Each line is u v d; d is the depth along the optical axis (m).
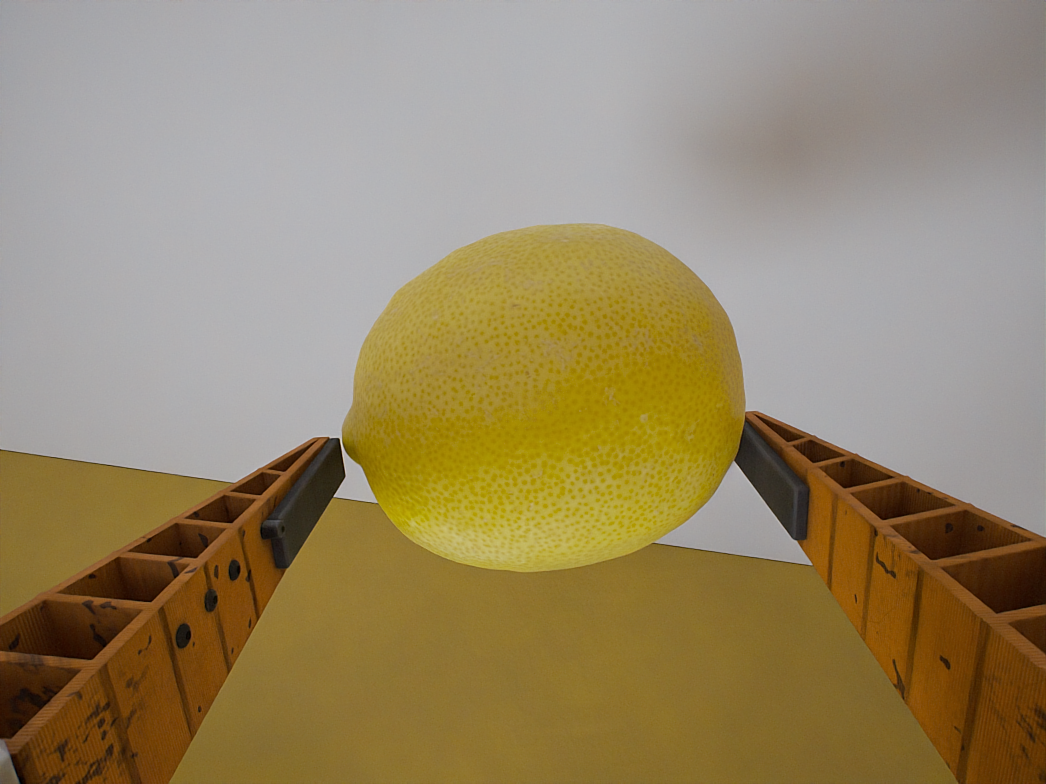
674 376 0.093
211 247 0.272
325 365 0.315
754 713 0.332
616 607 0.365
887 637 0.074
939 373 0.275
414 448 0.098
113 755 0.060
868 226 0.231
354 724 0.316
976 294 0.246
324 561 0.370
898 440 0.306
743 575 0.384
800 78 0.199
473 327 0.096
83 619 0.071
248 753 0.304
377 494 0.110
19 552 0.361
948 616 0.062
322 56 0.211
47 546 0.364
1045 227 0.224
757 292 0.256
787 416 0.303
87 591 0.077
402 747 0.310
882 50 0.191
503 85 0.211
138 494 0.390
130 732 0.062
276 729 0.312
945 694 0.063
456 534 0.103
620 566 0.382
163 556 0.080
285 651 0.336
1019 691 0.053
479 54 0.205
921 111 0.202
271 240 0.266
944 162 0.212
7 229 0.277
